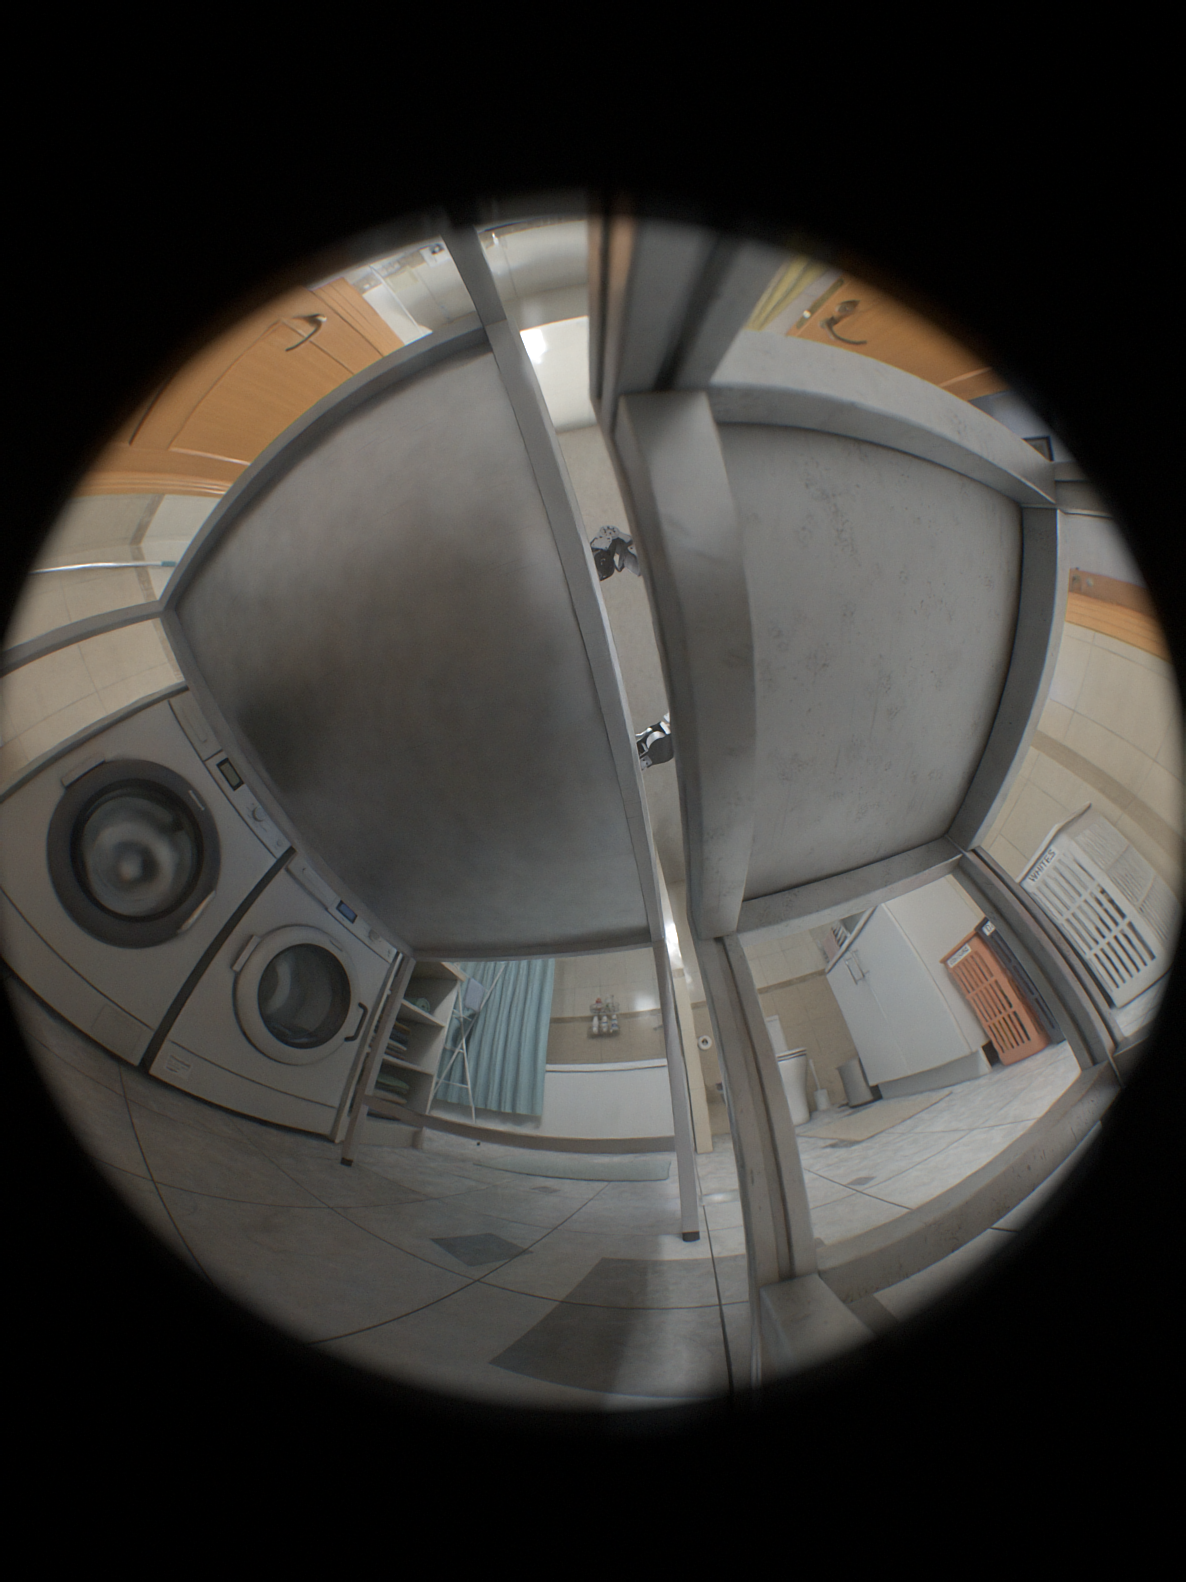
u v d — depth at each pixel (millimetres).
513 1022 1742
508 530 279
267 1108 346
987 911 162
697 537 88
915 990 673
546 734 453
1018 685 102
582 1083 1392
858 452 61
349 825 570
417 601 326
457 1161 671
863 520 87
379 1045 622
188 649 282
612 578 1649
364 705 413
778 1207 75
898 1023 731
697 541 89
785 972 2134
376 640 353
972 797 184
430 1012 1258
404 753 469
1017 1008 260
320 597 300
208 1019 326
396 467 205
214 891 421
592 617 326
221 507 141
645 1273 130
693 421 57
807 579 117
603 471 1202
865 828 225
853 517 88
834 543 101
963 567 80
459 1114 1299
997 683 120
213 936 421
